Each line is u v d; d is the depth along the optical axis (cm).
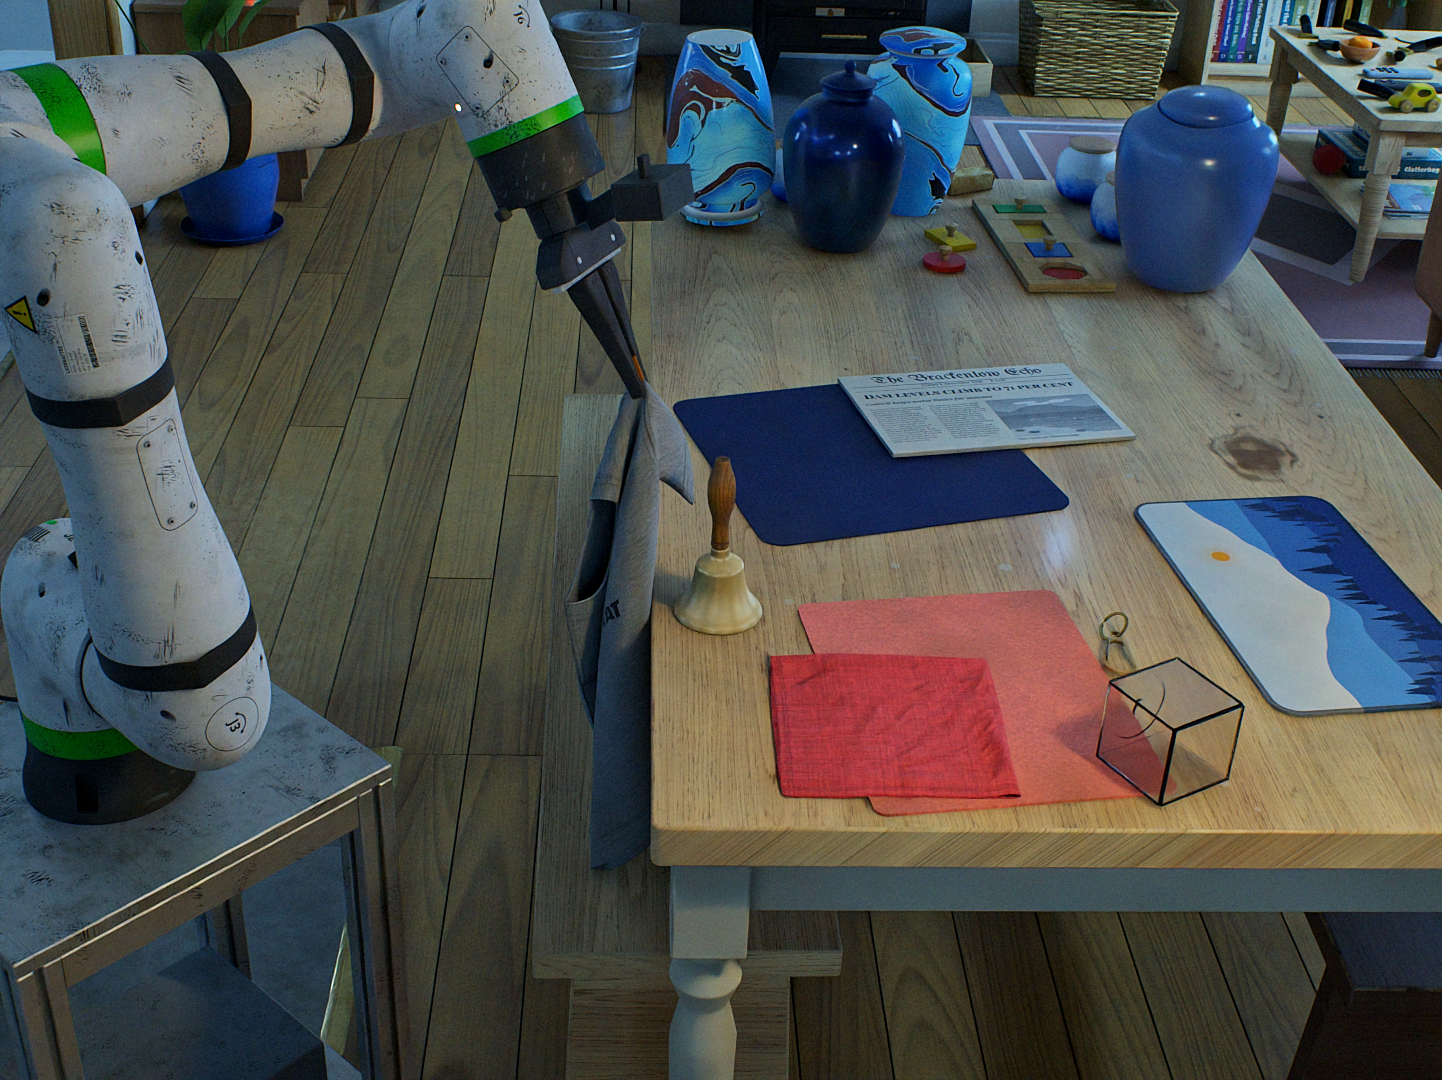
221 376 385.7
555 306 425.5
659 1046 194.3
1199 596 173.0
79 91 135.6
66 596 148.8
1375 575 177.7
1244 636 167.0
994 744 149.6
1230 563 178.7
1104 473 195.4
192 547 135.0
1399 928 179.5
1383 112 437.5
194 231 458.7
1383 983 172.6
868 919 244.6
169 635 136.2
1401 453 202.4
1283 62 507.5
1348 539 183.9
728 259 246.6
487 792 265.5
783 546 179.2
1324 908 152.4
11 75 134.5
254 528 330.1
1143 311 236.0
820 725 152.3
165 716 140.7
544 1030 224.6
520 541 329.5
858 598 171.2
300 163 477.4
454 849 254.4
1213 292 242.8
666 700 155.5
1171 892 150.9
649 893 180.2
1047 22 579.5
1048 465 196.6
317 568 318.6
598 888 180.6
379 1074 187.0
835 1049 223.6
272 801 164.4
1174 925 245.6
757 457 195.3
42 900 151.7
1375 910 152.7
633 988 189.8
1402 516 189.4
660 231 255.1
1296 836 143.1
